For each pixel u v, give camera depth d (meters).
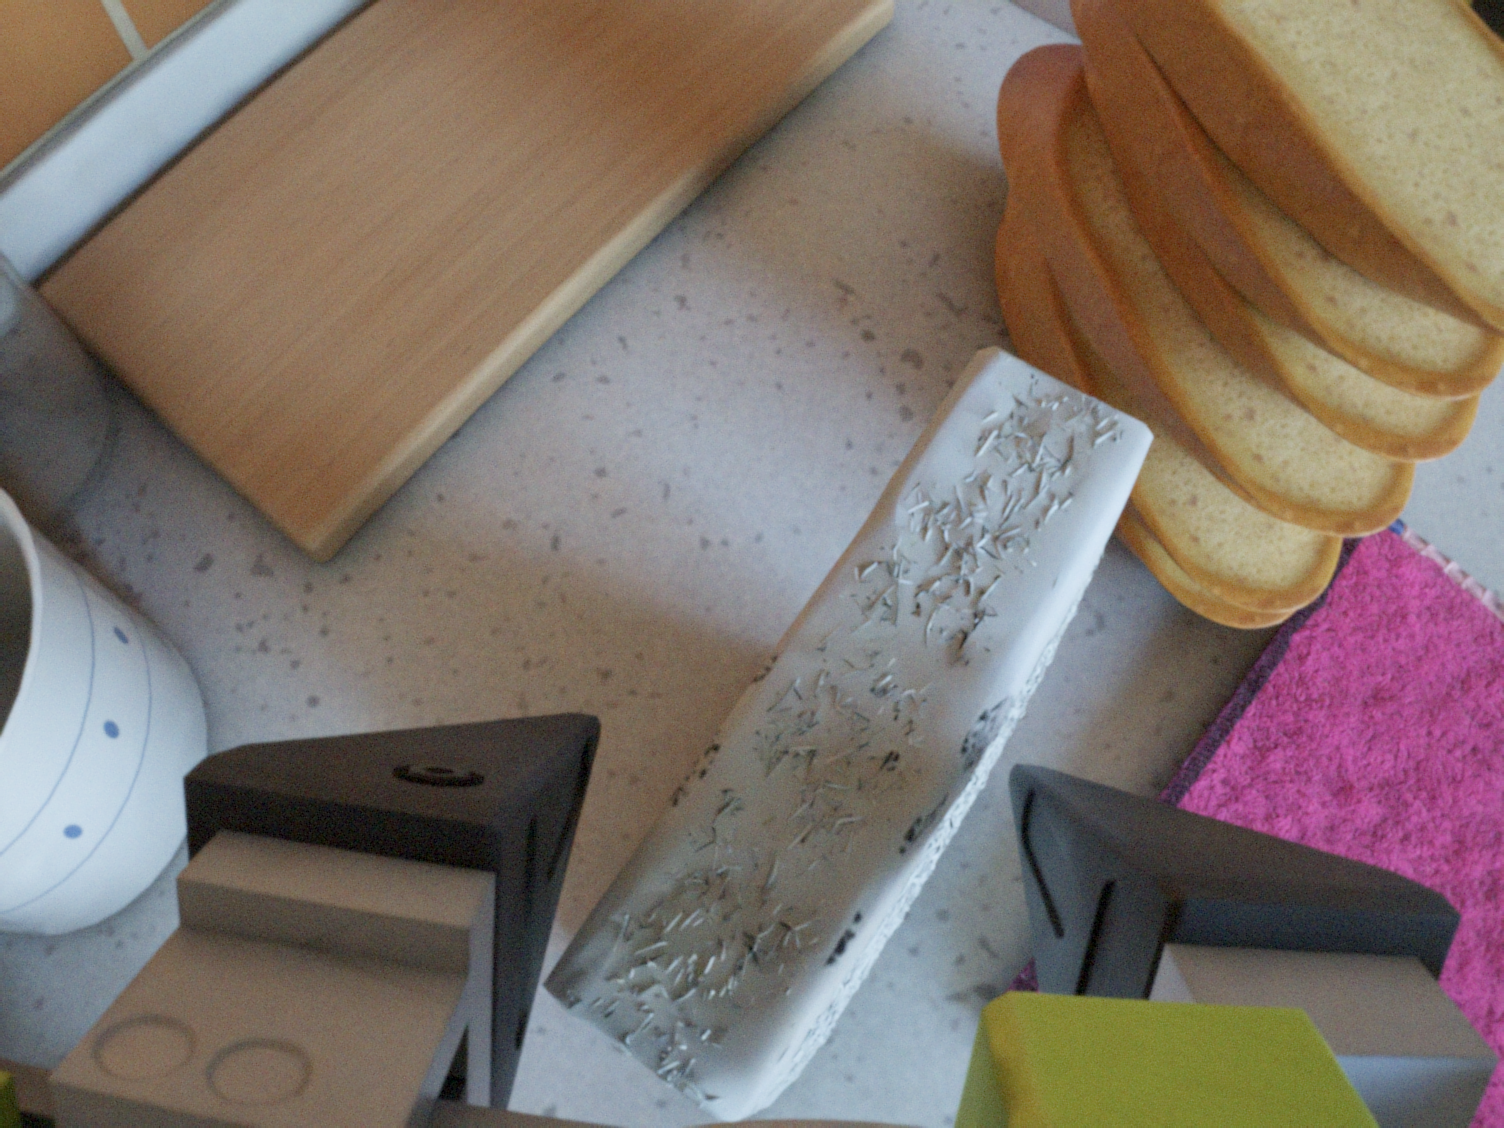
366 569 0.308
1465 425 0.201
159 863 0.271
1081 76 0.263
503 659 0.297
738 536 0.309
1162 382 0.228
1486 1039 0.239
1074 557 0.139
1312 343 0.194
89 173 0.347
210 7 0.358
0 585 0.280
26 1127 0.079
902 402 0.323
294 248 0.335
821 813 0.128
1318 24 0.188
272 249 0.335
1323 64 0.183
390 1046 0.073
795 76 0.356
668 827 0.128
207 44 0.357
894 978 0.264
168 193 0.347
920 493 0.143
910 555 0.140
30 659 0.209
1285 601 0.253
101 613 0.246
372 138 0.351
